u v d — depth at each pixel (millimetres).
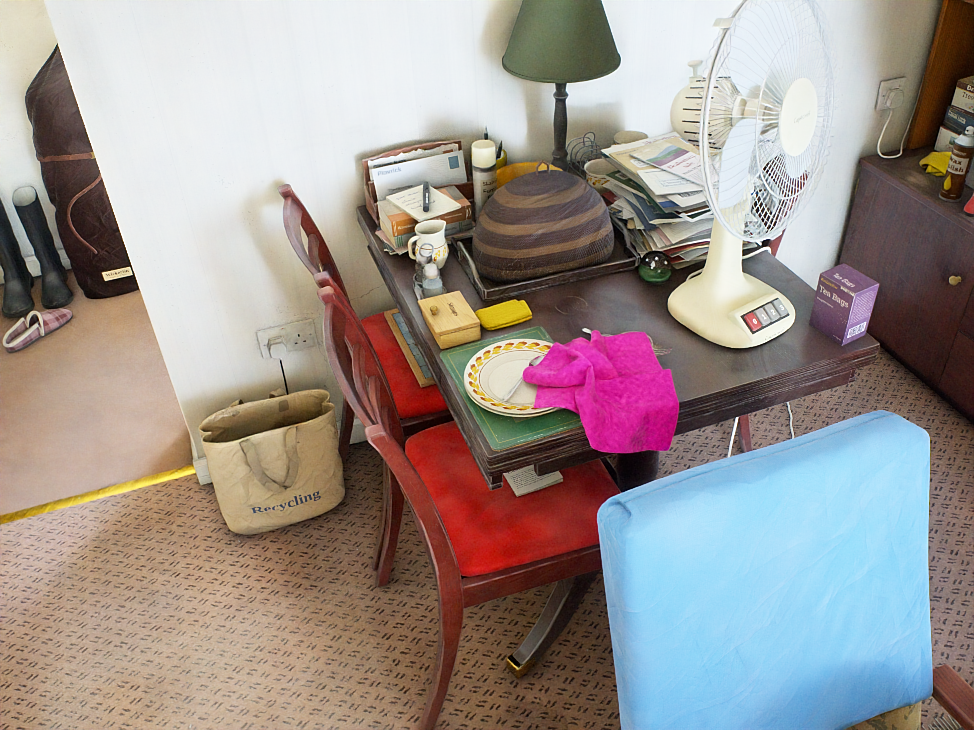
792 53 1402
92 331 3040
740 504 1131
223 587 2136
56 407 2717
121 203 1903
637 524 1101
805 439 1216
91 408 2705
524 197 1703
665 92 2214
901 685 1312
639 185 1824
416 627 2021
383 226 1924
